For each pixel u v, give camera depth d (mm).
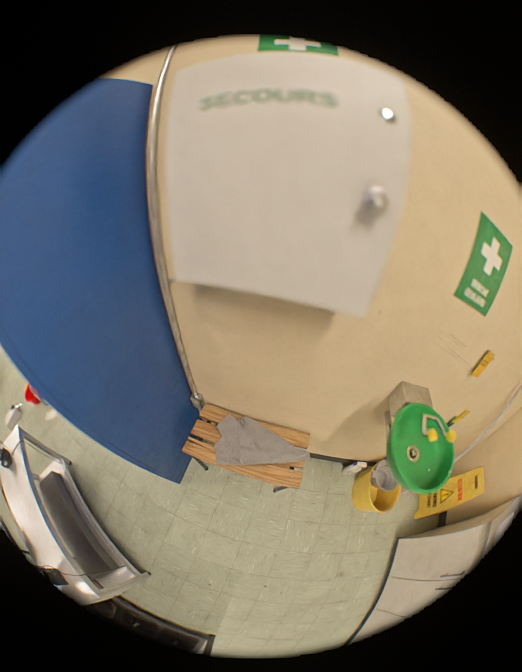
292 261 266
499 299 204
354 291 264
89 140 104
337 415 758
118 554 437
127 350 477
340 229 212
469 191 111
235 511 913
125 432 504
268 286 307
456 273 259
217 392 913
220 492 1000
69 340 281
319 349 555
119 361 452
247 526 841
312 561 633
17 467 274
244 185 205
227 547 721
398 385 544
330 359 567
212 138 156
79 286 276
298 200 203
